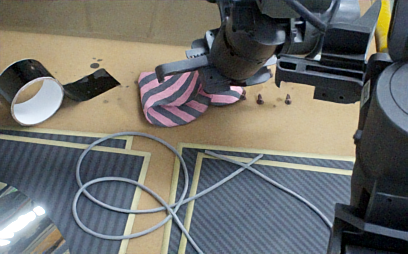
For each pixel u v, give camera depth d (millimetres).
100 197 760
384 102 359
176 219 737
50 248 618
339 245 387
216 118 853
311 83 495
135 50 938
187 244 722
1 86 806
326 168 802
